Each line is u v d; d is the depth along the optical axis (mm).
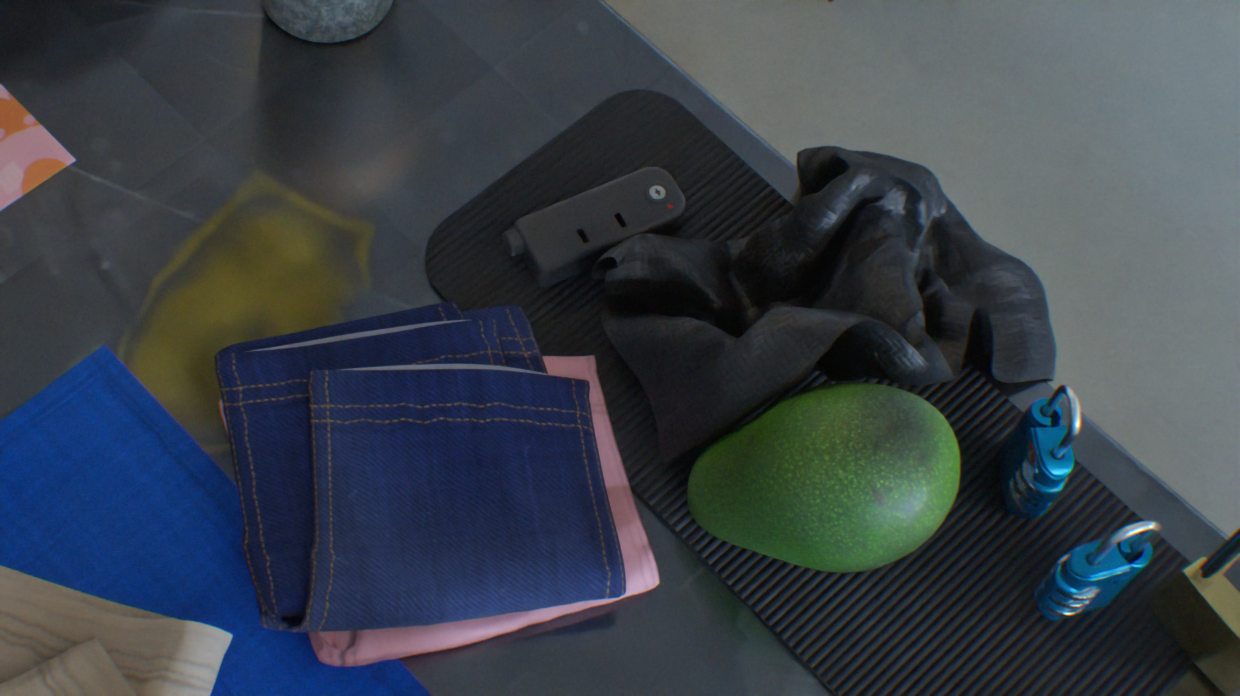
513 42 802
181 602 676
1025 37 1924
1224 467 1712
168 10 798
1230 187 1854
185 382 718
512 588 664
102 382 715
